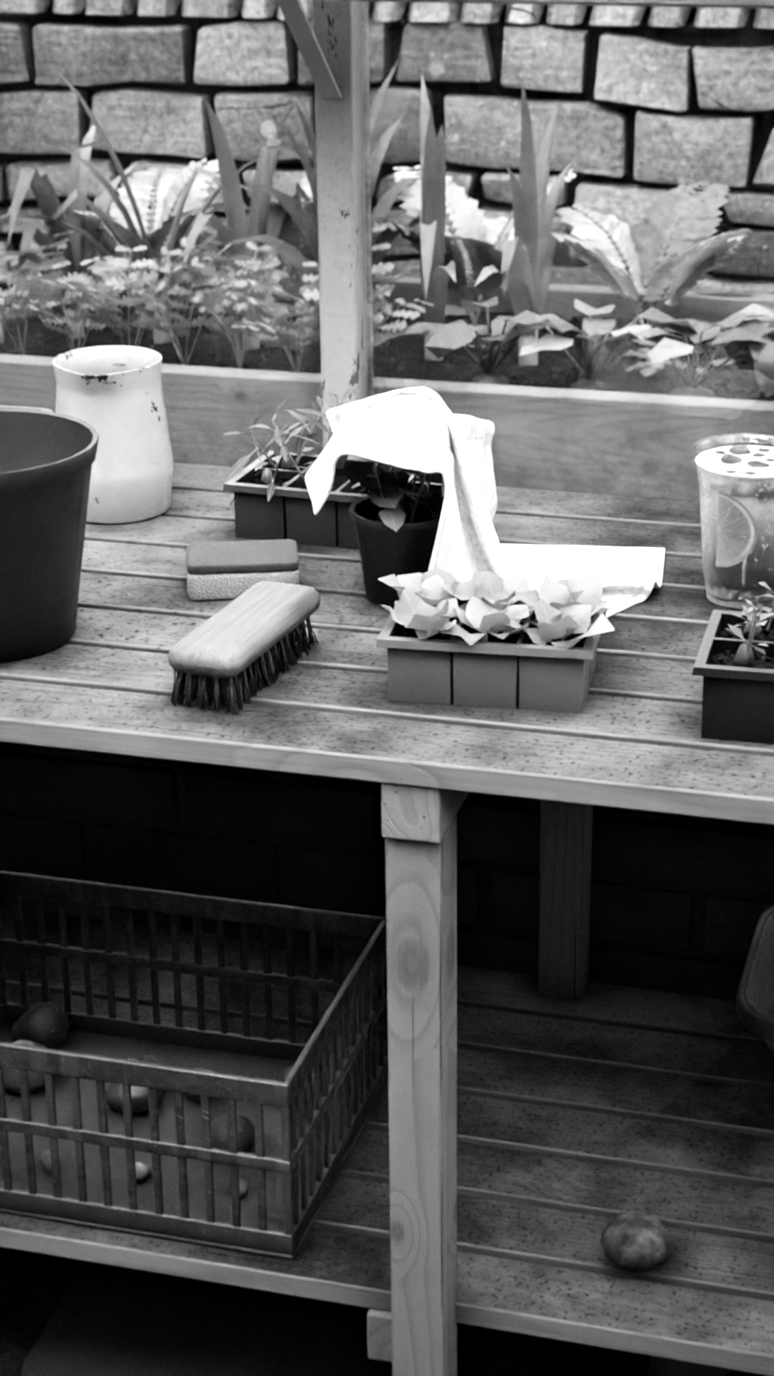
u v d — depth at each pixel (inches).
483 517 77.63
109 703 70.17
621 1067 88.33
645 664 72.61
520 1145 83.40
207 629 70.30
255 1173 81.54
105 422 84.39
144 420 84.97
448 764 65.76
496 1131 84.14
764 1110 85.23
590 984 93.91
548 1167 82.03
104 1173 78.02
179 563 81.88
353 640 74.80
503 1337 92.17
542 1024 91.06
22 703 70.24
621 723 68.33
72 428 75.32
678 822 93.89
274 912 86.10
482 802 95.97
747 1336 73.34
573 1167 82.01
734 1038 90.12
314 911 85.64
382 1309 75.90
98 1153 82.80
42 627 73.33
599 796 64.75
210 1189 77.05
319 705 69.89
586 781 64.72
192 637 69.69
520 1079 87.35
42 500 71.15
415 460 73.64
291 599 72.64
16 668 72.88
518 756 66.22
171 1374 88.52
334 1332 90.71
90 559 82.41
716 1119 84.74
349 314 90.52
